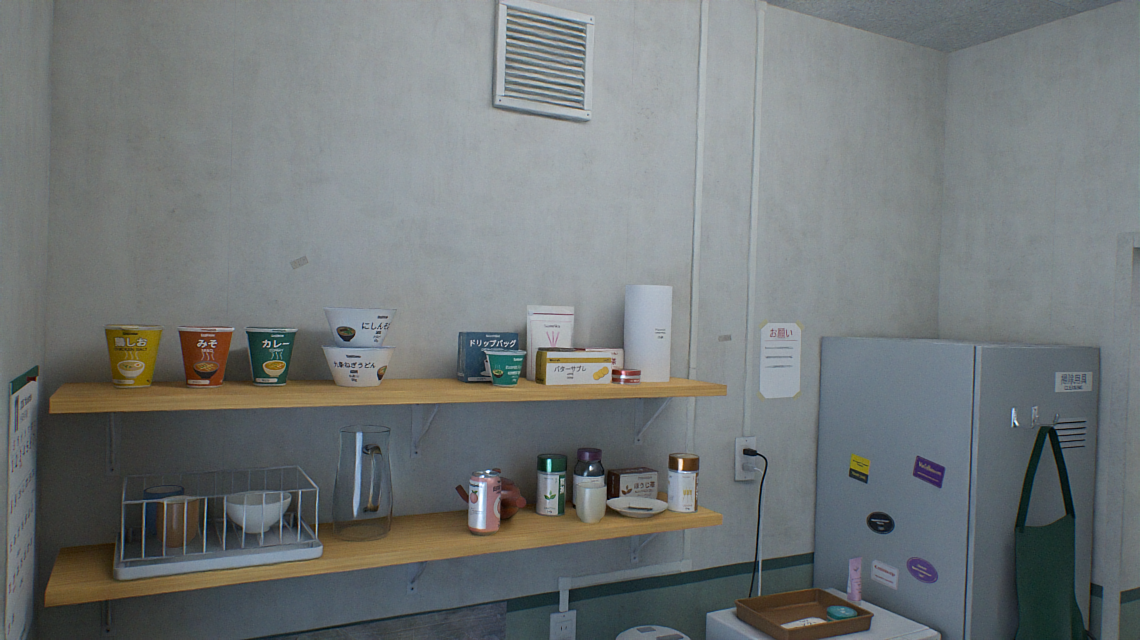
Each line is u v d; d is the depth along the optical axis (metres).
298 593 1.657
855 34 2.364
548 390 1.637
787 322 2.268
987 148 2.431
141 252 1.507
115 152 1.483
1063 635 1.983
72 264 1.455
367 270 1.707
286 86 1.620
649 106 2.031
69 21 1.444
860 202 2.391
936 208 2.551
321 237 1.660
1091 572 2.139
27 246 1.191
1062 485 2.000
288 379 1.637
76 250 1.458
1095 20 2.161
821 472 2.306
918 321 2.525
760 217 2.211
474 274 1.821
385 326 1.561
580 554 1.970
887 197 2.445
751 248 2.185
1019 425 1.927
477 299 1.826
